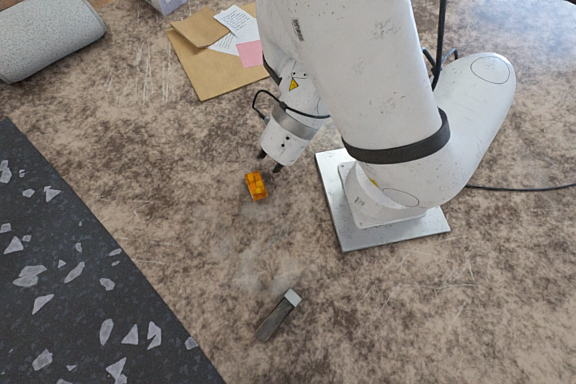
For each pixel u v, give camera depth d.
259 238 0.492
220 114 0.585
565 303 0.471
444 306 0.461
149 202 0.510
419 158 0.201
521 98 0.617
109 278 0.461
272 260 0.479
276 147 0.437
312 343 0.436
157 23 0.670
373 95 0.178
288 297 0.436
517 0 0.722
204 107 0.590
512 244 0.502
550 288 0.478
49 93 0.588
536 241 0.505
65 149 0.544
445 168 0.213
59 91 0.591
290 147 0.431
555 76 0.639
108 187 0.519
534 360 0.441
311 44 0.174
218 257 0.478
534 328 0.456
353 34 0.156
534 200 0.533
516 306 0.466
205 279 0.465
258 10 0.340
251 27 0.669
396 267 0.481
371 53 0.161
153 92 0.599
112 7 0.681
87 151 0.544
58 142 0.549
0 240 0.480
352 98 0.187
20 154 0.536
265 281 0.466
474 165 0.240
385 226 0.496
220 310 0.448
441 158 0.206
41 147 0.544
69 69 0.612
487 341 0.446
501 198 0.533
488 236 0.506
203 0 0.703
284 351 0.431
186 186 0.524
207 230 0.494
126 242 0.483
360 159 0.232
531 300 0.470
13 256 0.471
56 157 0.538
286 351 0.431
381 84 0.172
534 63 0.652
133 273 0.465
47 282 0.458
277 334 0.438
